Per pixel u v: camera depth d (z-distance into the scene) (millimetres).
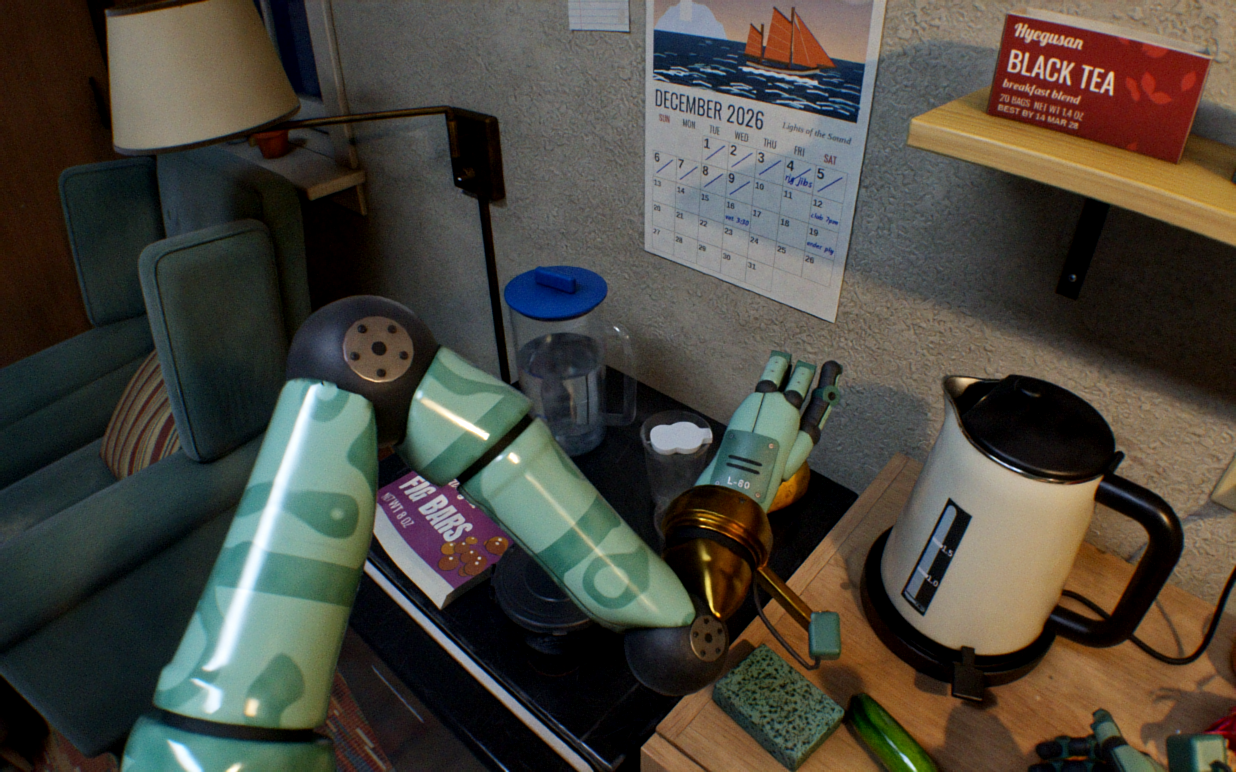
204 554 1196
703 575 370
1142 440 601
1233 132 445
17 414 1360
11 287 1889
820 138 684
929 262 673
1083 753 410
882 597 598
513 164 1026
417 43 1043
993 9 524
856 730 509
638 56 787
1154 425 588
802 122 689
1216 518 578
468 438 315
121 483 1092
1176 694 526
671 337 974
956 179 616
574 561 337
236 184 1163
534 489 330
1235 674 523
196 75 793
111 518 1043
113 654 1111
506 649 649
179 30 764
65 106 1815
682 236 869
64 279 2014
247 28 833
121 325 1528
